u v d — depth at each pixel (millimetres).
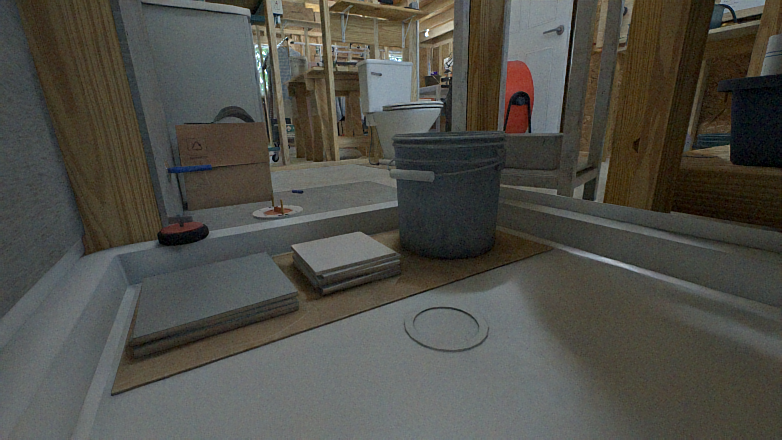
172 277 552
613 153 761
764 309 454
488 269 605
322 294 531
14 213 377
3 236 348
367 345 412
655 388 331
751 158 649
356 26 2549
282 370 375
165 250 609
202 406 330
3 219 354
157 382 364
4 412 250
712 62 2014
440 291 538
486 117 954
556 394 328
